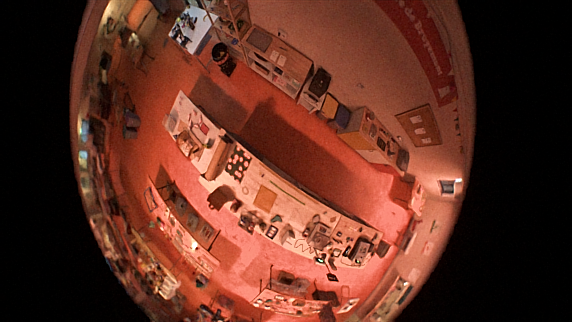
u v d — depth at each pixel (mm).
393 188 2305
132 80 2869
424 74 585
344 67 1539
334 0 933
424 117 809
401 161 1459
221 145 1487
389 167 1773
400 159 1504
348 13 937
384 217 2164
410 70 740
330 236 1445
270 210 1539
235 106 2694
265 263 2087
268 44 1935
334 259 1349
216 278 1911
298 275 1998
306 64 1883
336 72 1732
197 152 1698
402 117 1208
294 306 1215
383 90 1259
